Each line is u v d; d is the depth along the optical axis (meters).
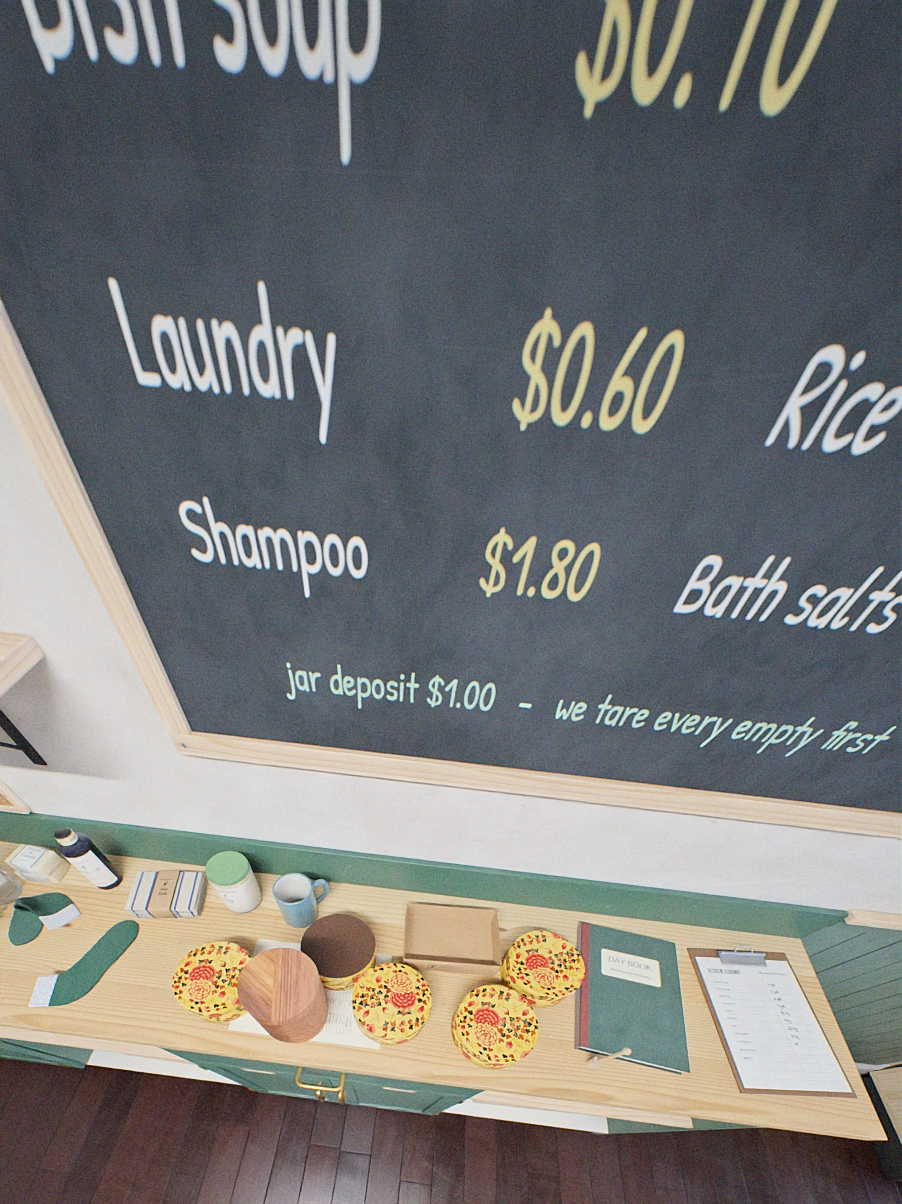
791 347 0.256
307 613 0.419
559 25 0.191
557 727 0.495
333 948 0.703
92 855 0.740
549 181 0.222
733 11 0.185
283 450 0.321
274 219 0.240
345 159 0.223
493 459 0.312
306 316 0.267
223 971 0.673
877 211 0.218
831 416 0.277
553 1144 1.470
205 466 0.334
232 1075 1.039
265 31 0.199
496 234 0.236
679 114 0.204
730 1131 1.518
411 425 0.302
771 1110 0.661
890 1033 1.219
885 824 0.552
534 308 0.255
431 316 0.262
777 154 0.209
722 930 0.832
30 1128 1.423
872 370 0.260
